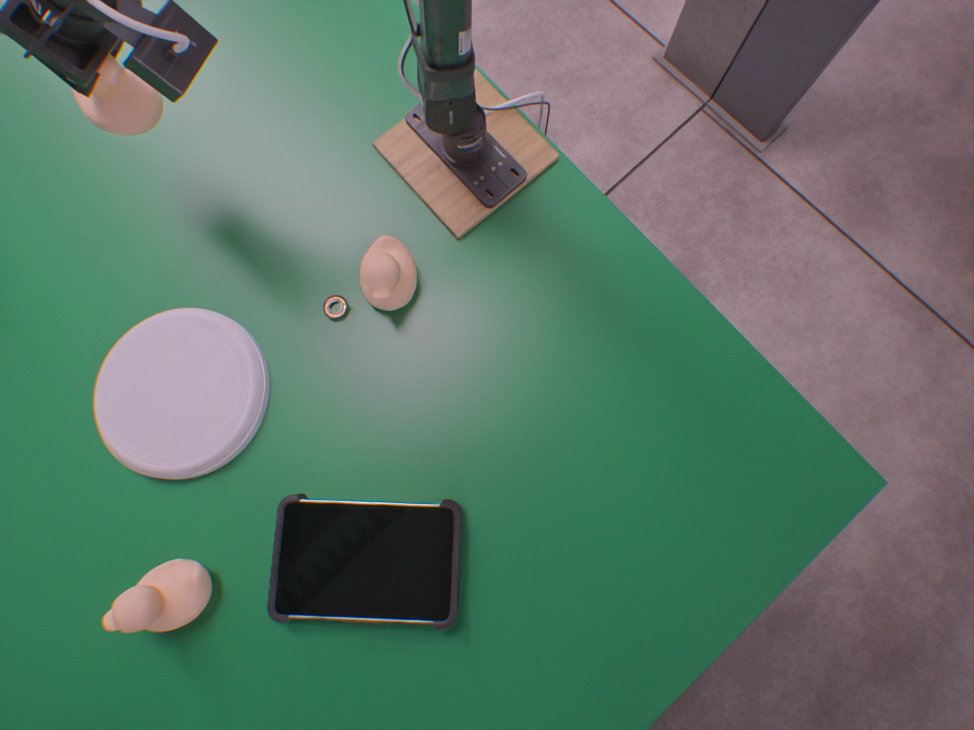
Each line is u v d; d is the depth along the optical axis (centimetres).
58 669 65.7
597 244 76.6
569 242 76.6
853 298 153.1
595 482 69.9
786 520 68.8
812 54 132.2
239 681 65.3
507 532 68.7
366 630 66.4
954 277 154.2
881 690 132.6
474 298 75.0
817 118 164.9
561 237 76.8
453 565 64.3
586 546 68.3
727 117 164.2
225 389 69.9
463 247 76.6
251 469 70.5
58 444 71.3
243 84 82.2
